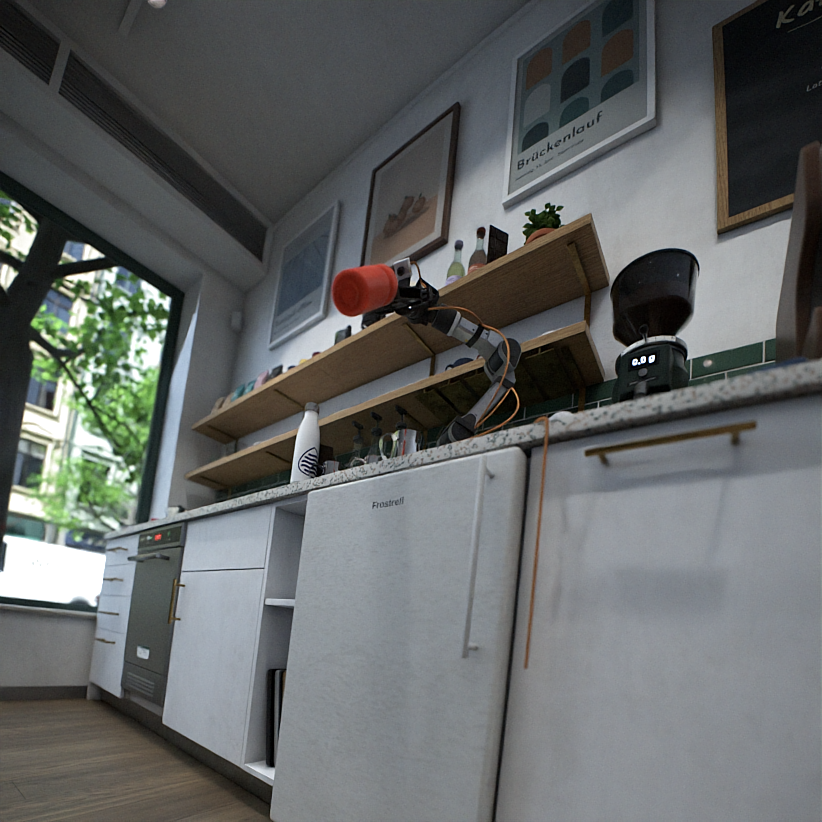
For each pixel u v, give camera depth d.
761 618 0.483
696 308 1.043
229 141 2.117
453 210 1.626
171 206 2.173
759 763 0.470
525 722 0.660
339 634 0.903
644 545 0.574
